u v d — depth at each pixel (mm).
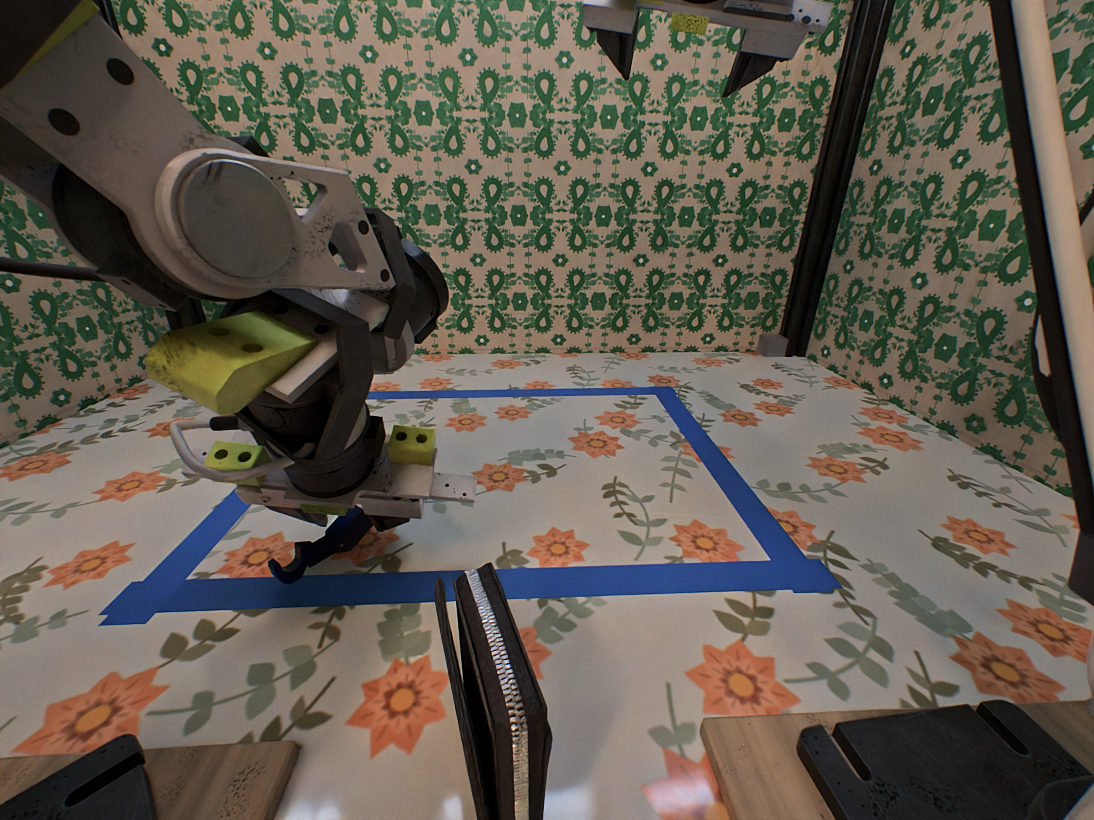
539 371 801
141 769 218
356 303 247
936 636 315
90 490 464
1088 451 120
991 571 372
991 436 541
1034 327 152
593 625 320
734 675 288
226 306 232
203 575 360
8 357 548
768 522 425
